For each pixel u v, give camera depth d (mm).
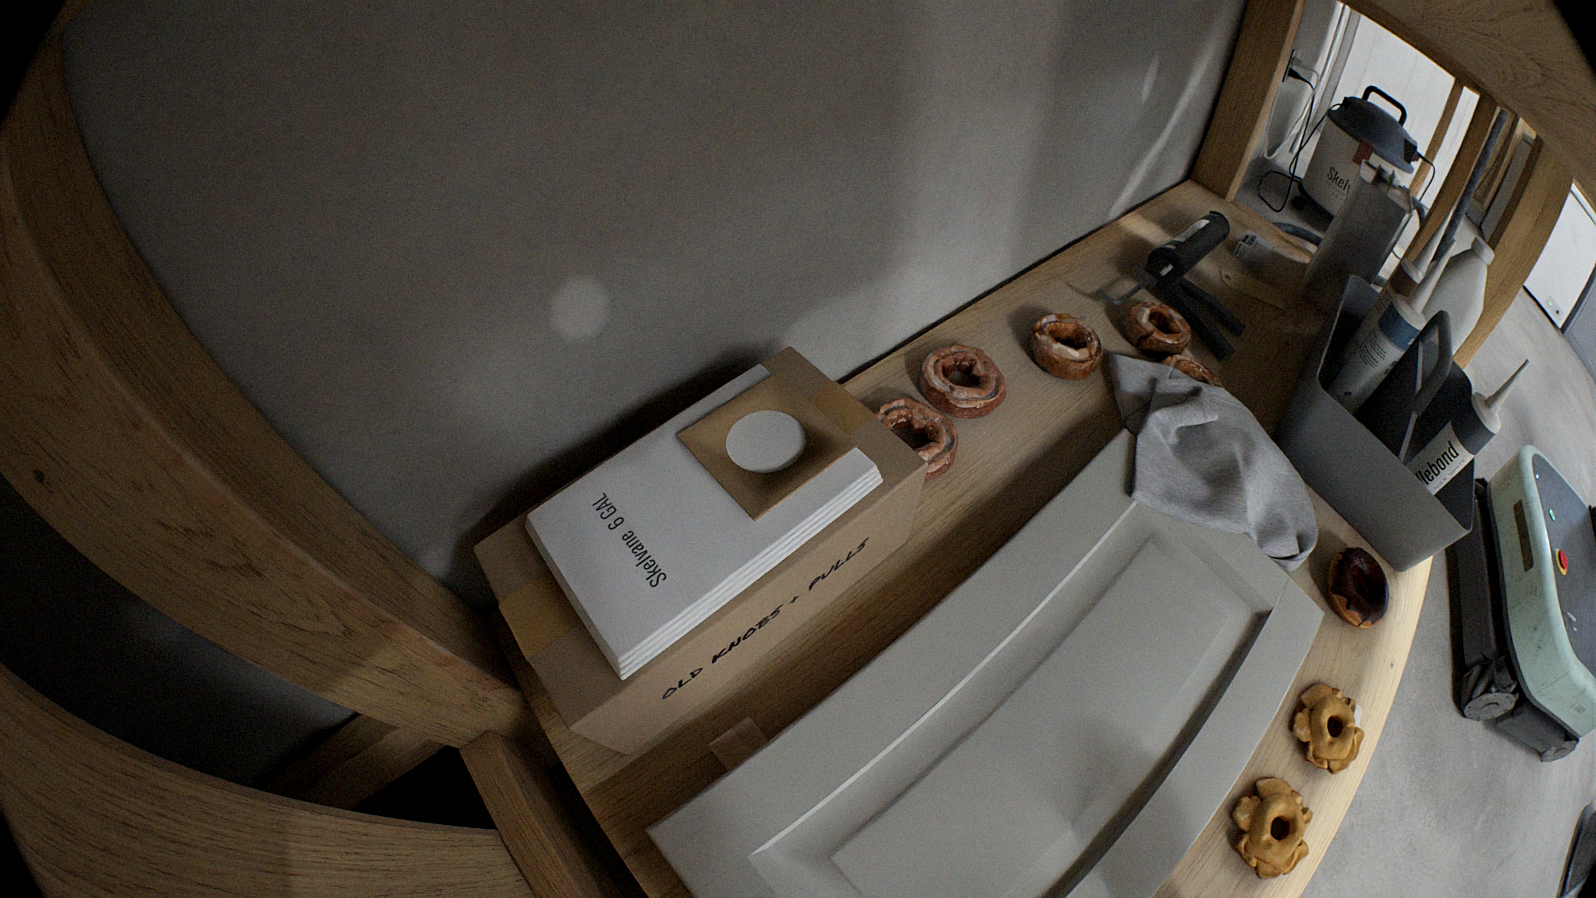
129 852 66
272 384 236
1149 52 571
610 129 288
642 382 445
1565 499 417
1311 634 395
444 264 275
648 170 324
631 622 328
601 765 401
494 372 346
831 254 488
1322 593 453
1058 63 486
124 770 88
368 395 288
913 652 415
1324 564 471
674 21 262
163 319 147
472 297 301
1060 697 390
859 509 391
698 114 317
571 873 370
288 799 185
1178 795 337
